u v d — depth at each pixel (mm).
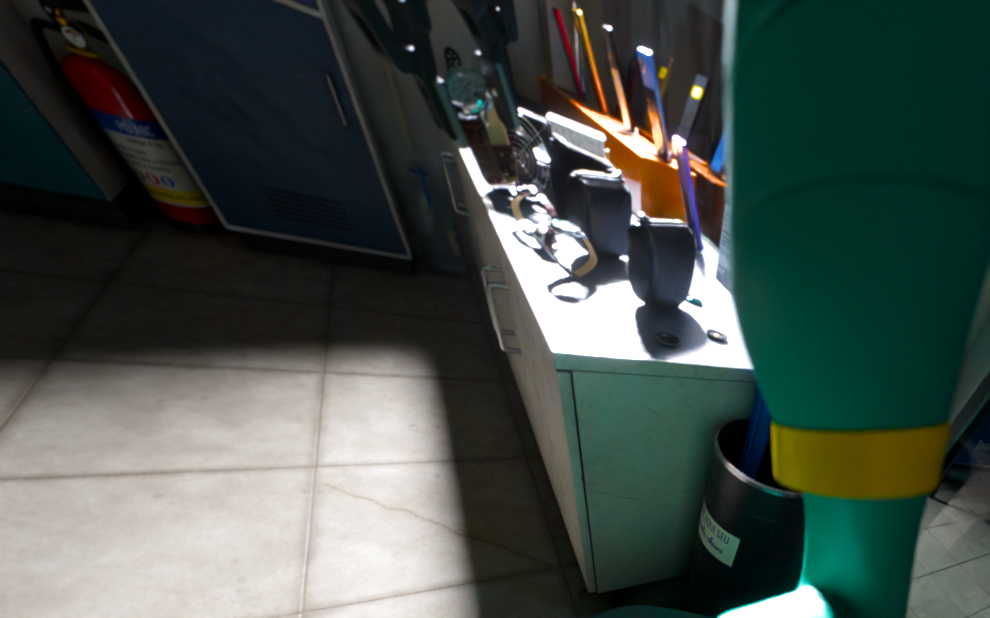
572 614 840
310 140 1203
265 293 1202
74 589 613
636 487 636
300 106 1153
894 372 116
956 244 99
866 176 90
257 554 725
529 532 940
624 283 625
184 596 650
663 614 561
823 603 203
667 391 529
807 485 154
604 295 569
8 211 1090
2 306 894
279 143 1183
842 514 170
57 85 1064
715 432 624
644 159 836
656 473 633
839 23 80
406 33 270
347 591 732
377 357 1172
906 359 114
